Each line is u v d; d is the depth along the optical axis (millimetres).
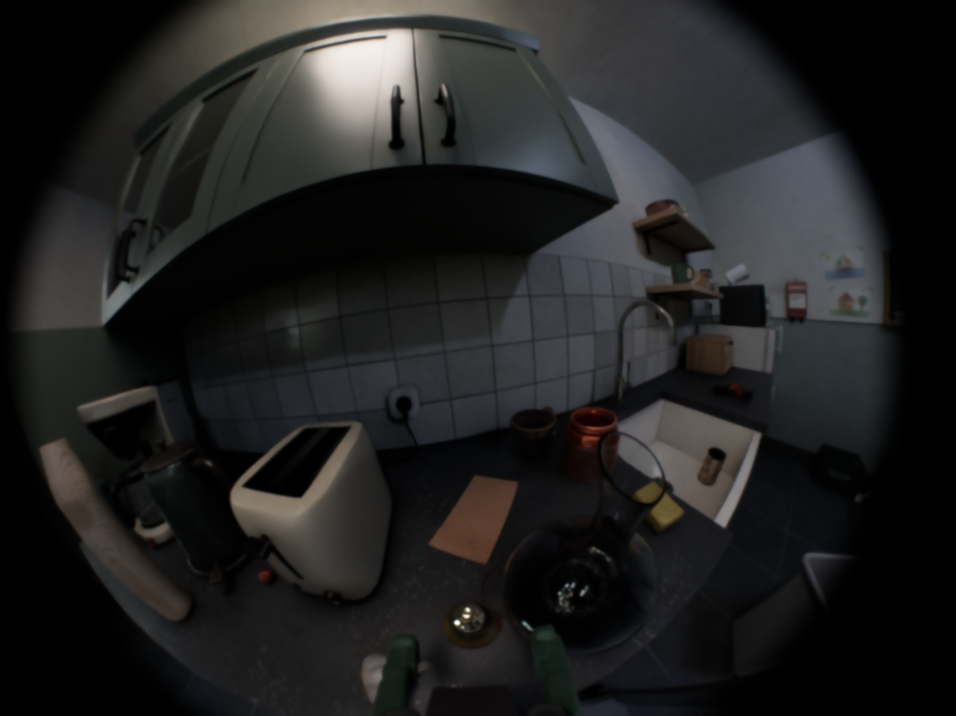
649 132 491
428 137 177
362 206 248
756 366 375
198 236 128
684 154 487
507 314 574
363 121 161
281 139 137
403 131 170
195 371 400
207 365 415
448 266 529
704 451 365
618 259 634
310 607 105
